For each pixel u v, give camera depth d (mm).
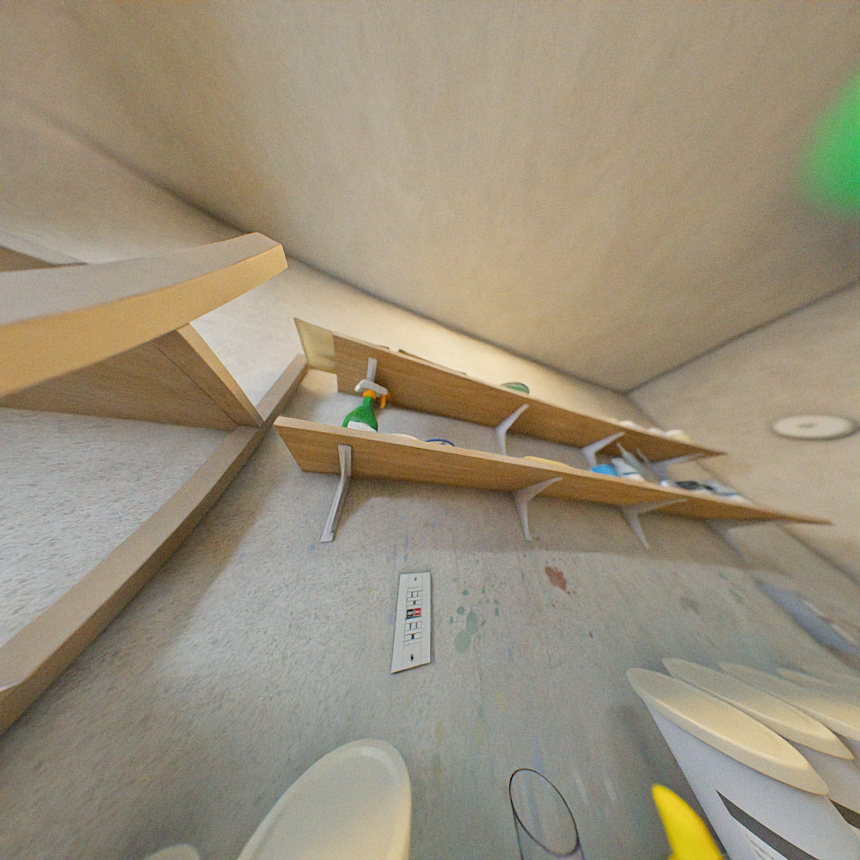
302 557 358
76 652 264
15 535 305
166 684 274
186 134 762
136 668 275
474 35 637
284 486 408
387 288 1054
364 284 1039
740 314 1285
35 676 245
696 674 463
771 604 790
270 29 644
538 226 885
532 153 755
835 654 758
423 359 554
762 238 1020
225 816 256
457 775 313
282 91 690
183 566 317
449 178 779
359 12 623
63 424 371
